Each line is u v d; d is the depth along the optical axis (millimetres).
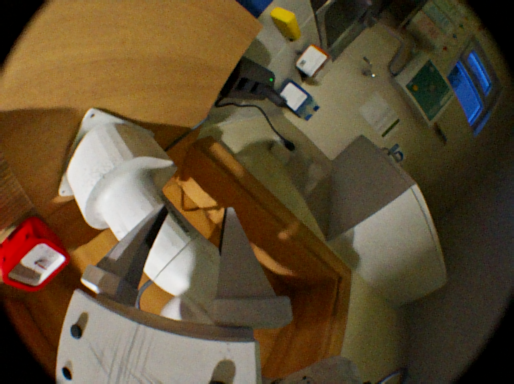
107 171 105
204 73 205
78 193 95
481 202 355
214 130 450
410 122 693
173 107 215
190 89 212
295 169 603
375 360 203
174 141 290
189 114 264
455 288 304
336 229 436
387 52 553
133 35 74
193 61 167
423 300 492
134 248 65
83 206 96
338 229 427
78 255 174
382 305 400
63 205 115
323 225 477
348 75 768
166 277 116
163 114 208
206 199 413
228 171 358
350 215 425
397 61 549
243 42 198
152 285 253
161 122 218
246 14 142
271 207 363
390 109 734
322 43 548
